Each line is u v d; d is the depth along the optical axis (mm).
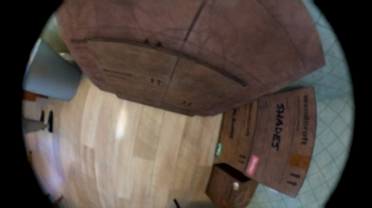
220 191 545
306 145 175
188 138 685
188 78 305
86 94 468
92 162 446
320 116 232
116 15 112
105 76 323
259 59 192
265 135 383
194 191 673
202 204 687
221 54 213
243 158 475
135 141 574
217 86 319
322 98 211
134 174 548
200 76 287
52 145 268
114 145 525
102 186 441
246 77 268
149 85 373
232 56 211
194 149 694
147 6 109
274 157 297
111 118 531
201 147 711
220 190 549
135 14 122
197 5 109
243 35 148
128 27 152
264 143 374
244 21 118
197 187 683
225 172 580
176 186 632
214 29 154
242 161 474
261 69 220
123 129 554
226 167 661
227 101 443
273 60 176
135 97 507
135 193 527
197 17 137
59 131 338
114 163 510
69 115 400
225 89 326
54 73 168
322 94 191
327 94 156
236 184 454
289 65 162
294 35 90
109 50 196
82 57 212
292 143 239
